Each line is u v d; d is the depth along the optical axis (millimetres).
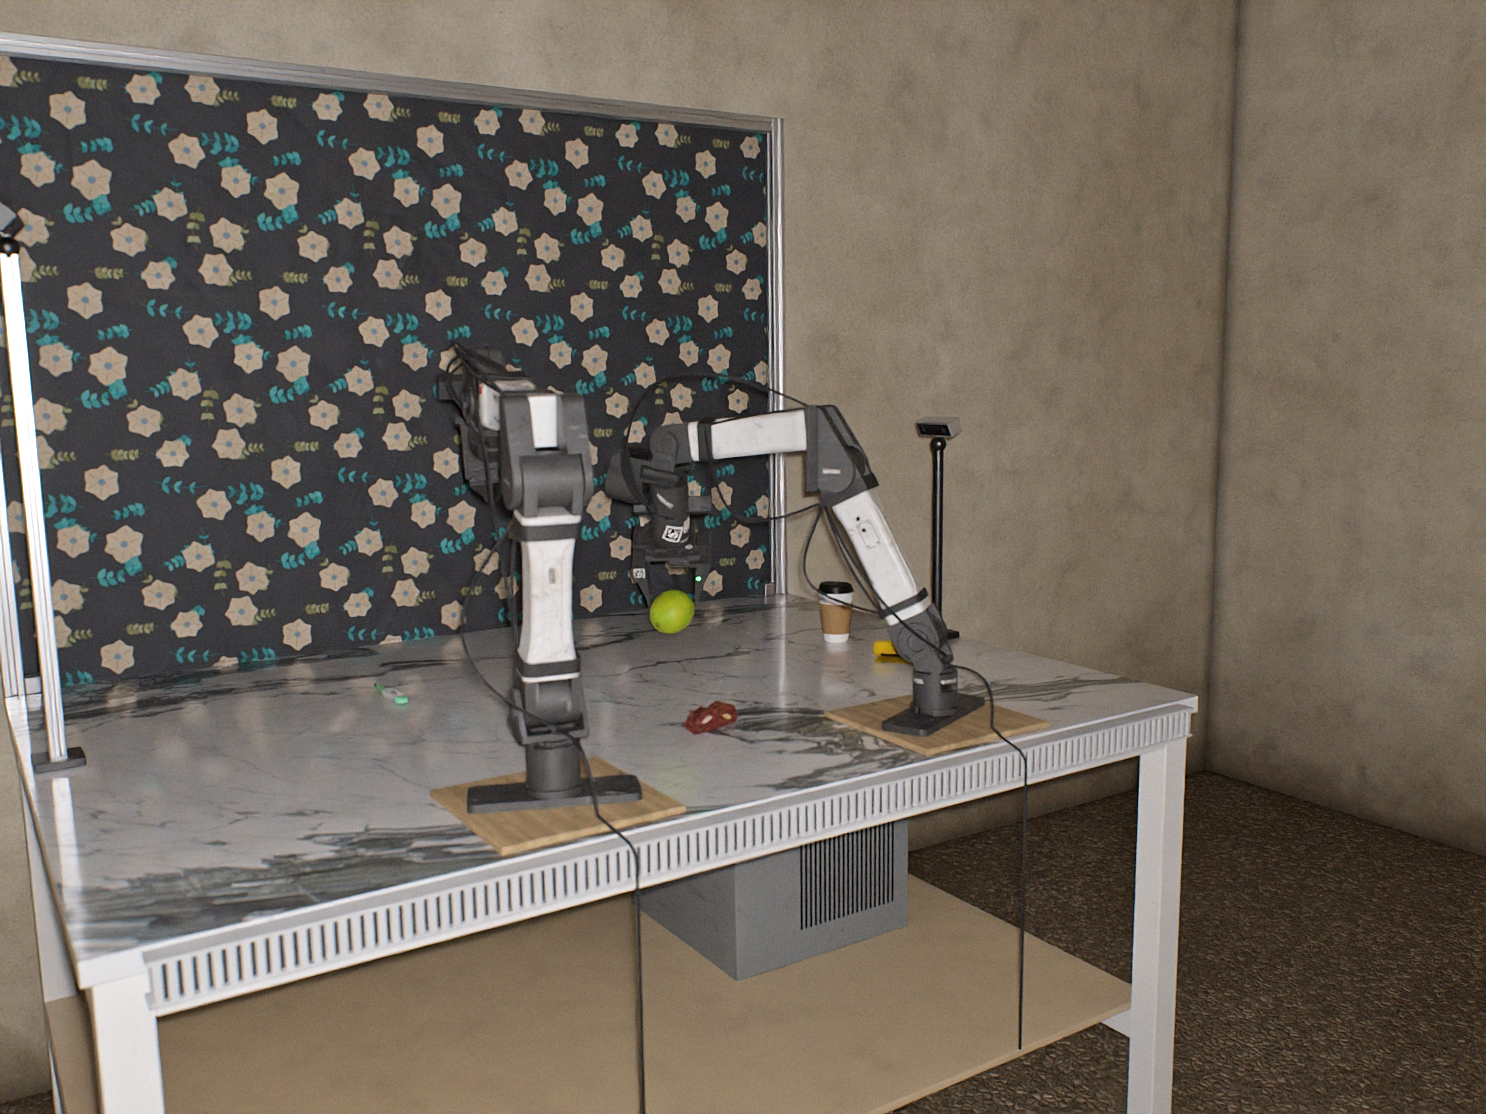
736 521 2750
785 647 2277
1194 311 3585
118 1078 1141
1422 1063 2249
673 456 1821
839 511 1762
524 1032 1944
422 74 2356
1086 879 3063
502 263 2391
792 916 2141
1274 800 3588
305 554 2257
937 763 1621
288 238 2177
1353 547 3390
